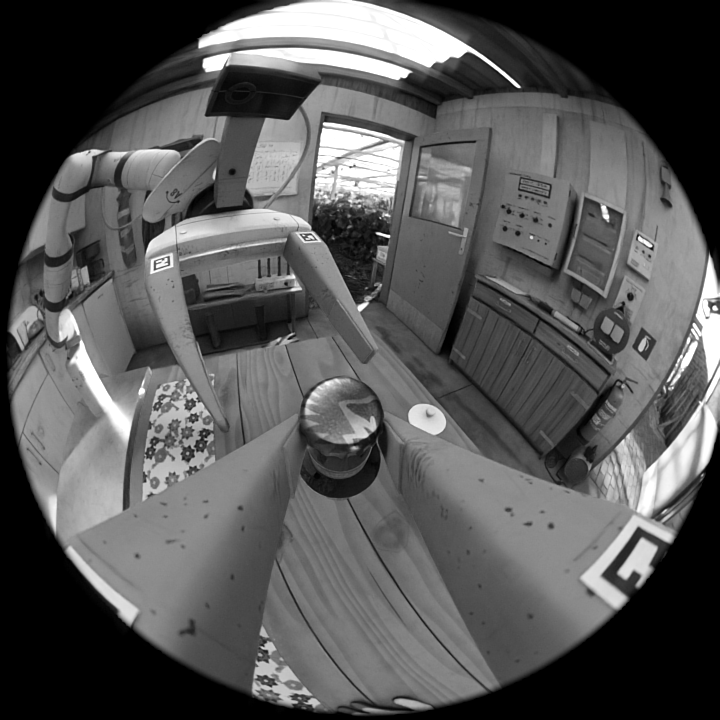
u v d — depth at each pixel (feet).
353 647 0.398
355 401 0.272
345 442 0.242
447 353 7.000
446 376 6.070
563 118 1.437
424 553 0.892
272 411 1.574
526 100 1.857
